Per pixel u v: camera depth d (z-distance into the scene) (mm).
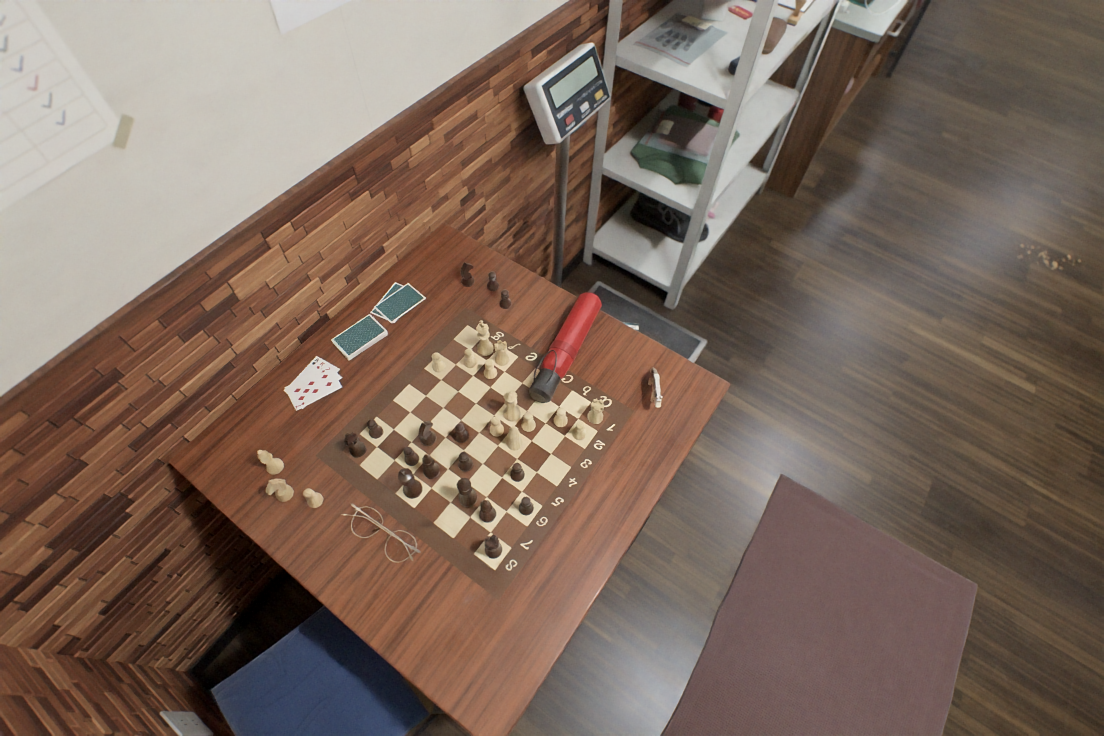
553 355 1023
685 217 2075
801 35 1554
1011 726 1366
